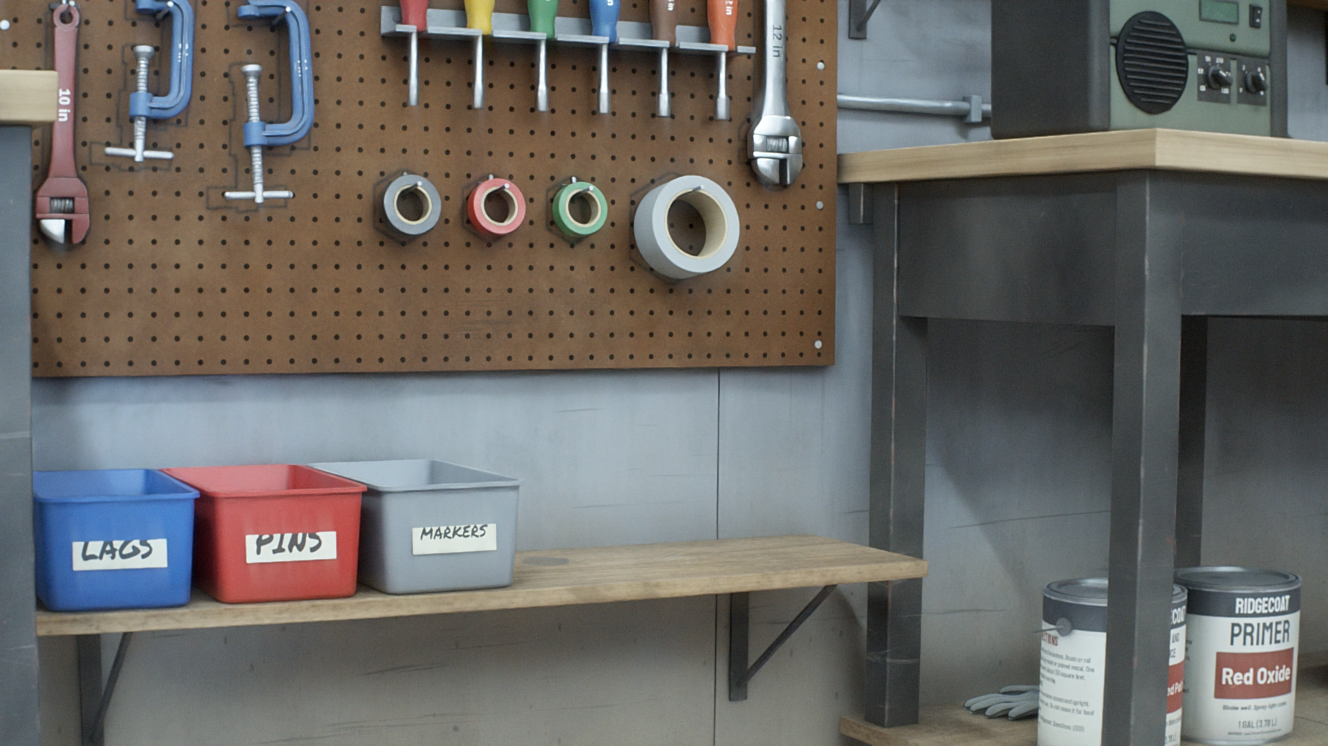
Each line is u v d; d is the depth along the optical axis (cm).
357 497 191.9
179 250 205.3
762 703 243.7
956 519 255.5
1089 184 203.4
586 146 226.1
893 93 247.6
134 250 203.1
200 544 192.6
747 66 235.0
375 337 215.8
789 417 243.1
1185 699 229.3
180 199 205.0
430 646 223.4
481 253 220.9
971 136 253.4
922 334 237.8
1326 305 207.6
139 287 203.6
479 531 198.1
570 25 224.0
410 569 194.9
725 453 239.3
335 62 212.0
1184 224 197.5
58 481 201.4
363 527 198.9
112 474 203.9
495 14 219.8
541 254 224.3
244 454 212.4
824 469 245.9
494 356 222.3
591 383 230.8
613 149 227.6
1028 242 213.0
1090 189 203.3
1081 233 204.8
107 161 201.2
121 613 181.1
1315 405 284.8
